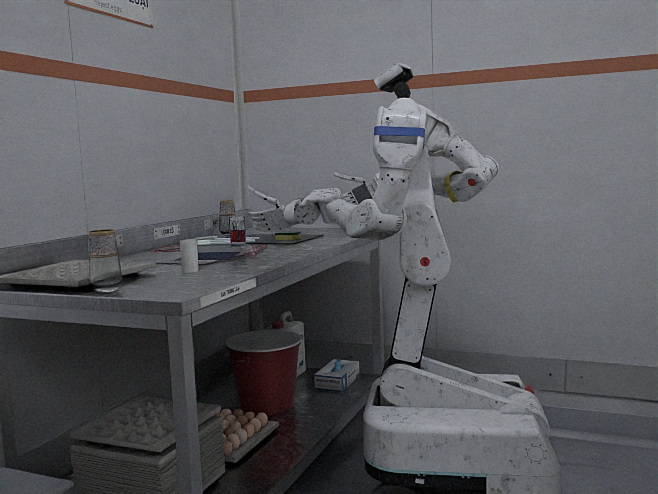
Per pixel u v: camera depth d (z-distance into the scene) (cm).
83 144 213.8
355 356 298.9
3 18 184.1
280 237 243.3
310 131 293.0
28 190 193.3
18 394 191.1
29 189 193.6
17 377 190.7
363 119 282.5
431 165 273.6
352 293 295.9
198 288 153.1
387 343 292.6
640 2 235.5
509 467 186.0
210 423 185.5
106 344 225.5
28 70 192.4
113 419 184.7
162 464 164.1
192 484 147.2
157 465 163.6
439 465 189.6
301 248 219.4
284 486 191.6
